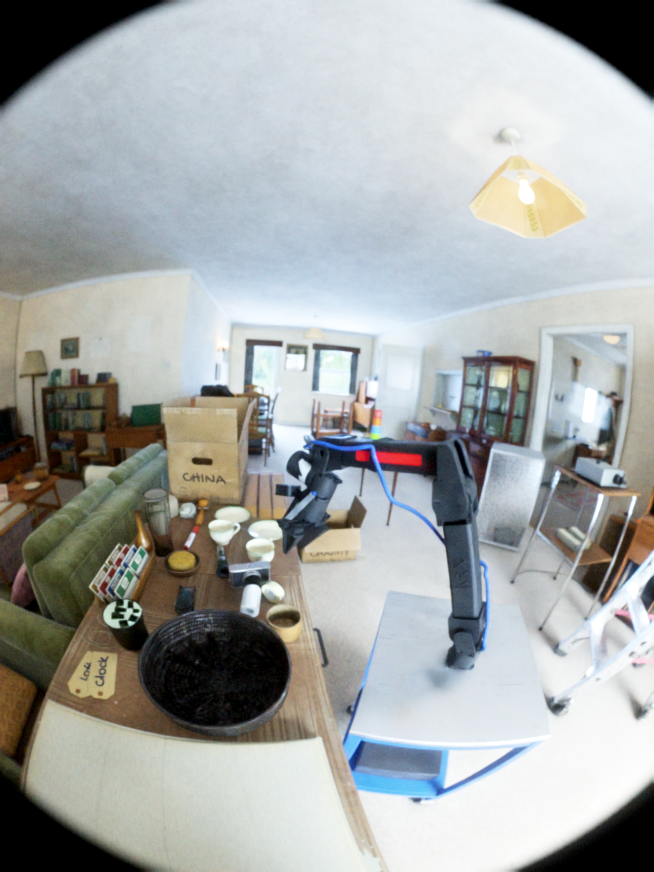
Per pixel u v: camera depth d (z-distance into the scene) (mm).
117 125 452
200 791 148
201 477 1090
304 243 2152
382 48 260
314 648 508
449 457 390
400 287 3141
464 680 382
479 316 3315
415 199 1315
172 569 670
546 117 343
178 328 2811
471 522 390
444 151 817
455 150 787
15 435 2162
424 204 1351
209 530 849
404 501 3145
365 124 725
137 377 2825
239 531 956
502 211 787
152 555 680
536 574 1727
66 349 2480
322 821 129
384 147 878
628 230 707
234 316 5523
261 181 1218
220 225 1749
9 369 2163
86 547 611
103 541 699
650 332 1126
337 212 1599
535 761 393
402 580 1789
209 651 452
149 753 183
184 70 281
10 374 2201
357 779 424
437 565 1957
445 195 1200
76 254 1628
